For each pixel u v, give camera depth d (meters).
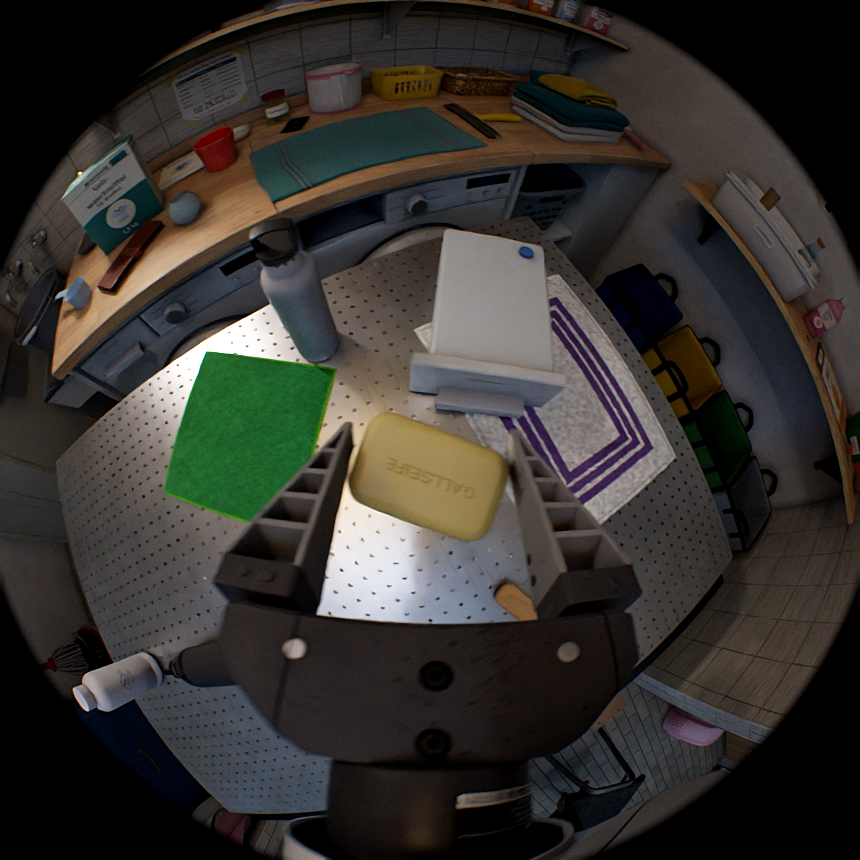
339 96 0.561
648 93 0.569
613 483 0.509
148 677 0.310
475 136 0.599
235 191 0.503
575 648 0.069
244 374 0.513
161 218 0.483
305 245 0.680
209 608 0.411
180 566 0.422
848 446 0.397
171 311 0.537
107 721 0.425
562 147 0.628
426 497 0.162
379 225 0.707
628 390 0.557
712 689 0.470
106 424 0.467
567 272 0.624
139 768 0.366
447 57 0.637
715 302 0.935
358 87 0.567
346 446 0.162
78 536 0.397
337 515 0.146
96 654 0.684
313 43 0.432
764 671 0.361
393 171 0.530
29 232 0.292
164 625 0.387
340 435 0.165
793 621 0.401
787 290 0.466
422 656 0.070
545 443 0.518
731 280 0.811
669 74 0.416
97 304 0.418
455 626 0.078
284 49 0.411
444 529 0.161
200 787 0.557
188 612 0.403
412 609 0.443
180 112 0.427
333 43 0.459
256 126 0.599
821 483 0.632
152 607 0.393
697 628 0.764
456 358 0.433
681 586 0.470
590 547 0.117
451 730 0.054
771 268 0.487
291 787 0.317
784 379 0.741
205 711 0.349
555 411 0.533
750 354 0.870
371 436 0.164
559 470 0.508
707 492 0.522
